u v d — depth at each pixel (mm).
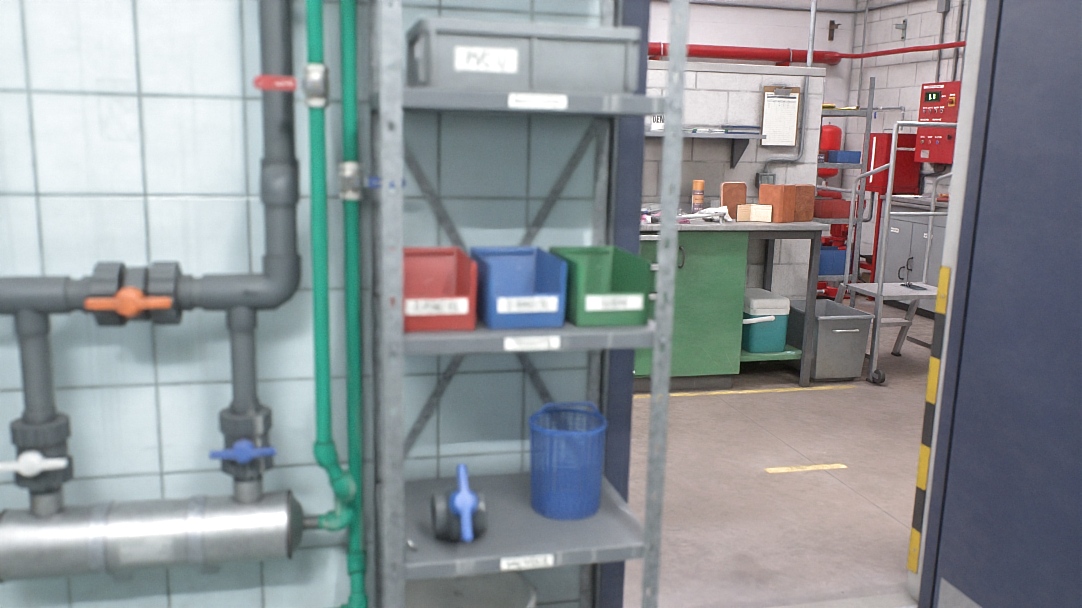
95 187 1804
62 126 1770
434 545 1745
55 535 1731
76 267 1824
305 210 1908
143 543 1762
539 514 1898
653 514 1762
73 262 1821
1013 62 2153
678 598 2655
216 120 1834
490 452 2110
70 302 1686
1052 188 2040
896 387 4977
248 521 1814
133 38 1770
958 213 2466
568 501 1963
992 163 2228
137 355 1884
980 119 2328
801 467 3732
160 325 1752
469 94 1529
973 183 2358
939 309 2545
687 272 4640
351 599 1967
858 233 5615
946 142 6949
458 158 1963
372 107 1810
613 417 2161
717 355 4771
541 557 1726
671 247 1665
